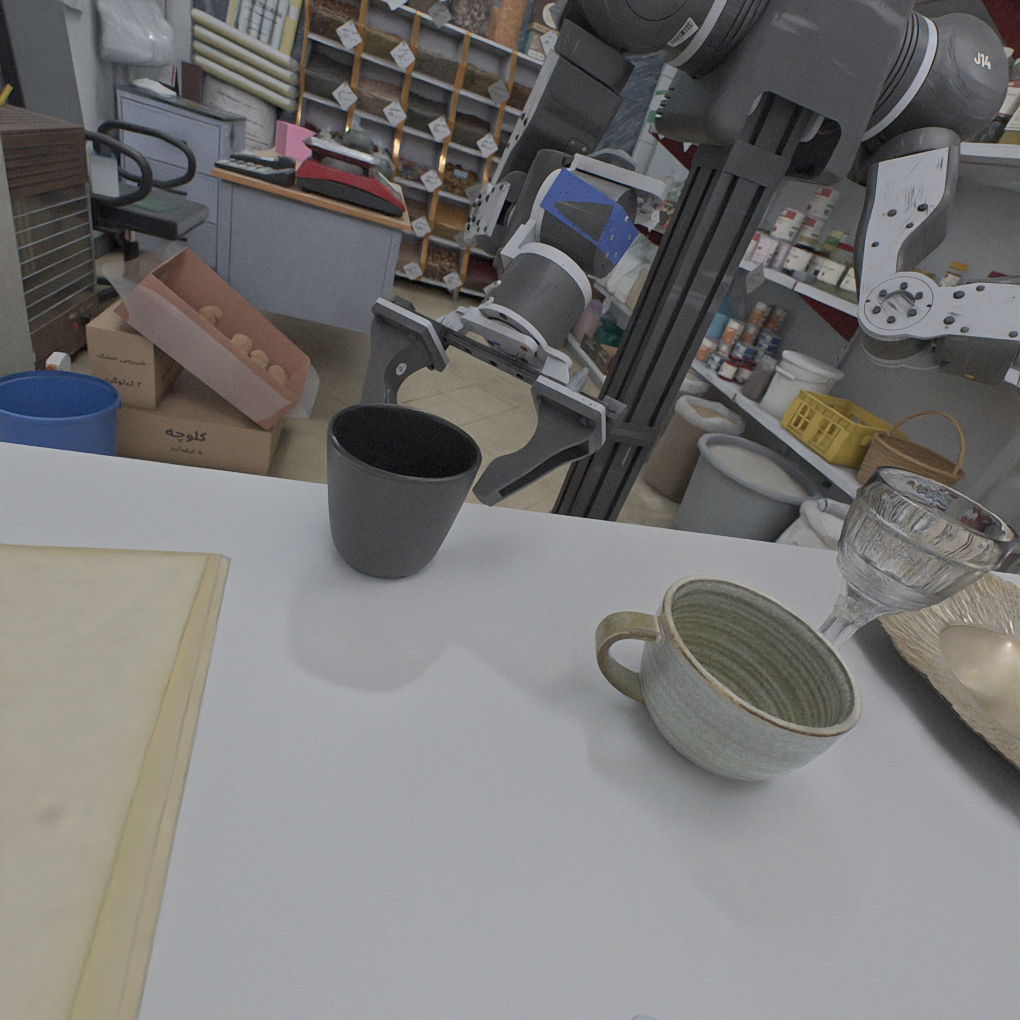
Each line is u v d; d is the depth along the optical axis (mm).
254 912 182
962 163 1716
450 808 228
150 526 311
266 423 1612
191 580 267
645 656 285
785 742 236
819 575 492
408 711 260
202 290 1686
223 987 165
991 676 423
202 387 1736
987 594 516
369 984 175
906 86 472
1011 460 1330
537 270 332
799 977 213
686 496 2086
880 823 285
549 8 3322
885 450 1663
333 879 196
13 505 295
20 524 286
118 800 183
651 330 577
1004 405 1704
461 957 188
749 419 2745
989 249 1808
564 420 312
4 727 190
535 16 3332
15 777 179
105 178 2028
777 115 482
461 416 2486
